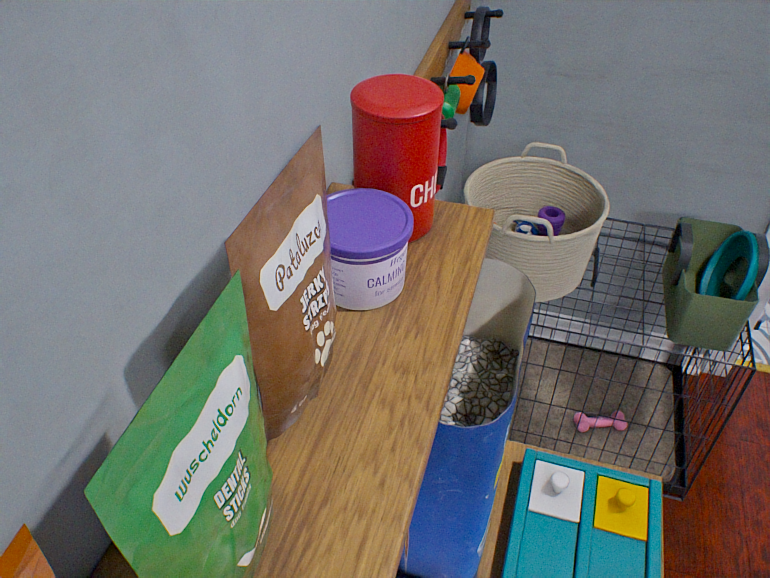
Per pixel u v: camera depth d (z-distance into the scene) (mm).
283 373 489
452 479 700
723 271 1631
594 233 1575
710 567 1746
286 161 649
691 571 1737
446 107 1138
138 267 439
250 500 412
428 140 636
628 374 2152
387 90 633
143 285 448
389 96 624
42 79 327
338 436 533
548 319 2268
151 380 482
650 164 1828
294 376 497
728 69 1621
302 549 465
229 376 374
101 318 410
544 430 1991
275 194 440
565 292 1674
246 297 427
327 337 530
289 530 475
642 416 2039
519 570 879
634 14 1599
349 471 510
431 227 729
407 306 640
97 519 449
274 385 493
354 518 483
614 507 938
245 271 419
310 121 691
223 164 525
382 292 625
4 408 345
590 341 2268
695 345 1558
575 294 2179
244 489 395
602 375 2148
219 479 365
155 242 453
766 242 1500
